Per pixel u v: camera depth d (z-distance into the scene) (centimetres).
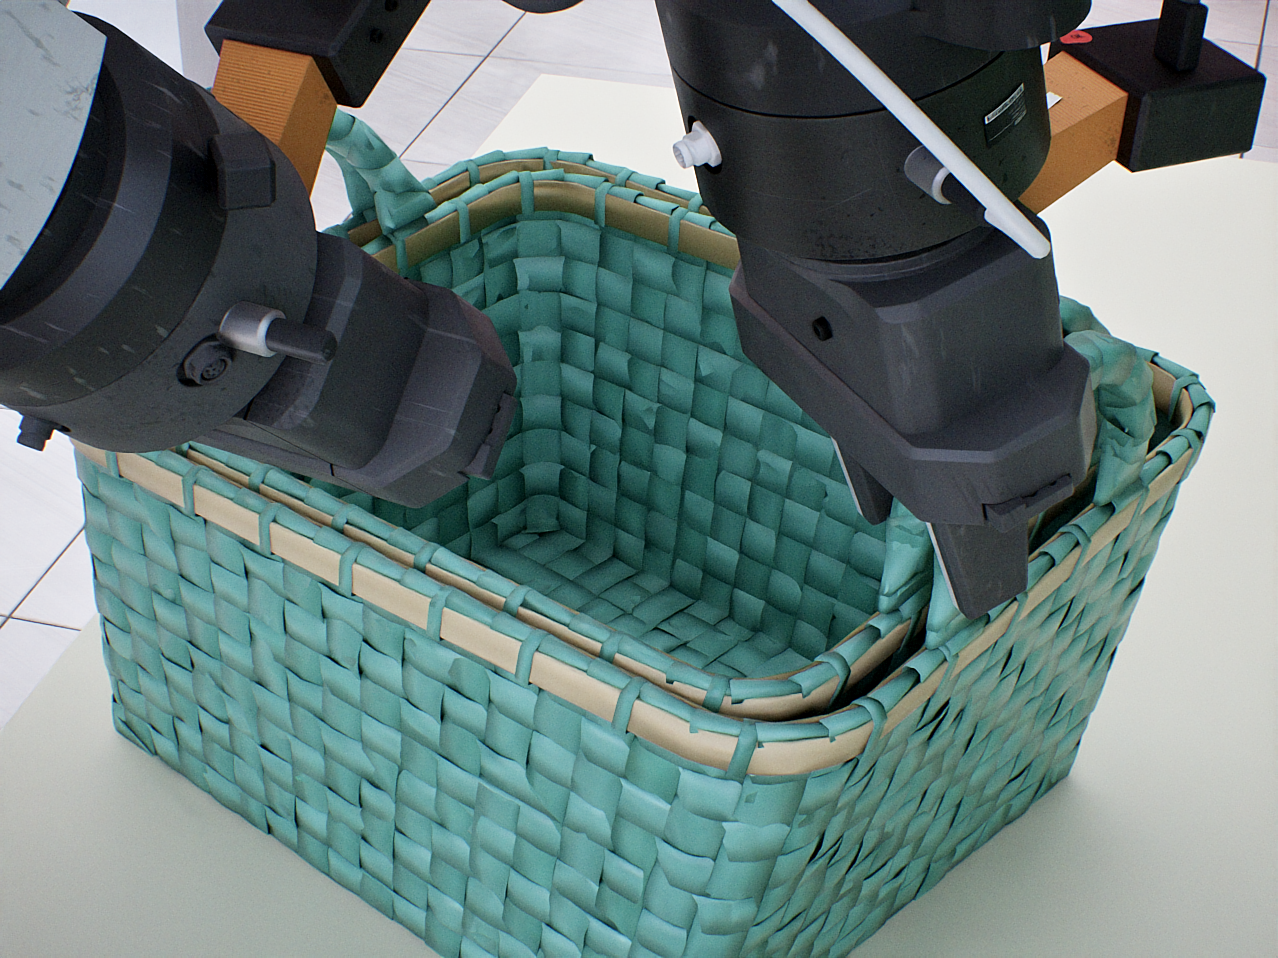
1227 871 85.7
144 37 275.0
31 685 222.4
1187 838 87.2
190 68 287.3
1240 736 92.0
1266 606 99.1
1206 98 63.1
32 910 84.2
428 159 314.7
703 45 56.1
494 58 342.1
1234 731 92.3
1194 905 84.2
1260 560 101.8
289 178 59.0
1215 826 87.7
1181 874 85.6
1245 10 357.6
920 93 55.5
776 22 54.4
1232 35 349.4
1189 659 96.1
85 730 92.7
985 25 53.1
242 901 84.7
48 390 54.9
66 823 88.2
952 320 59.8
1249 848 86.7
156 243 53.2
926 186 56.1
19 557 239.8
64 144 51.3
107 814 88.6
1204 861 86.1
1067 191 63.6
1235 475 107.3
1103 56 63.9
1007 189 58.5
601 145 135.9
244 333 55.9
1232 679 95.0
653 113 139.4
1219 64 64.1
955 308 59.7
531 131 137.5
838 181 56.9
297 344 55.4
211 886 85.4
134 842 87.3
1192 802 88.9
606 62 340.6
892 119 55.8
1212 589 100.1
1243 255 124.8
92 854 86.8
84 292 52.8
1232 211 129.0
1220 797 89.1
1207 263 124.1
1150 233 126.8
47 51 50.0
